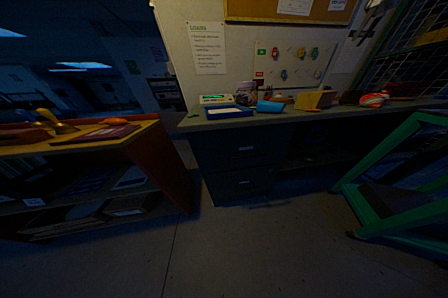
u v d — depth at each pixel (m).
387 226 0.463
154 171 0.461
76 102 6.519
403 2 0.655
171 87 2.298
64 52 3.091
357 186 0.741
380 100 0.429
